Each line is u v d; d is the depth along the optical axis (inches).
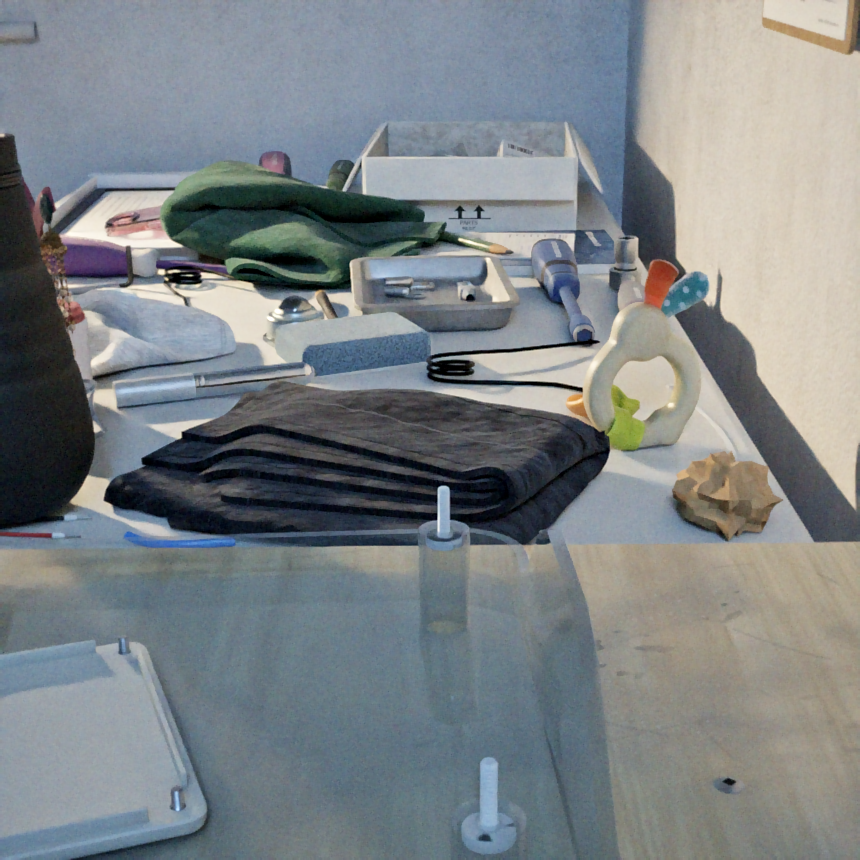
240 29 67.40
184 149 69.24
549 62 67.90
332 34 67.47
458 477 28.43
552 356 40.31
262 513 28.08
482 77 68.12
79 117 68.74
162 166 69.51
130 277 48.13
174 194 50.80
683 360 32.56
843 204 32.26
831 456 33.41
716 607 20.26
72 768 15.83
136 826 14.79
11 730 16.59
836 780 16.17
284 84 68.23
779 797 15.86
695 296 32.04
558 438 29.76
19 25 66.60
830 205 33.32
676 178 54.41
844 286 32.24
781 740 16.96
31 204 34.91
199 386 36.62
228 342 41.47
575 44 67.62
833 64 32.97
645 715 17.52
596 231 54.72
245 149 69.24
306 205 52.48
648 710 17.63
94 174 66.04
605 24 67.32
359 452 29.86
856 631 19.54
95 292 40.94
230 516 28.10
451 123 65.23
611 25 67.34
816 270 34.59
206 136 69.03
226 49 67.70
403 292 46.10
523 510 28.26
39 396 27.88
